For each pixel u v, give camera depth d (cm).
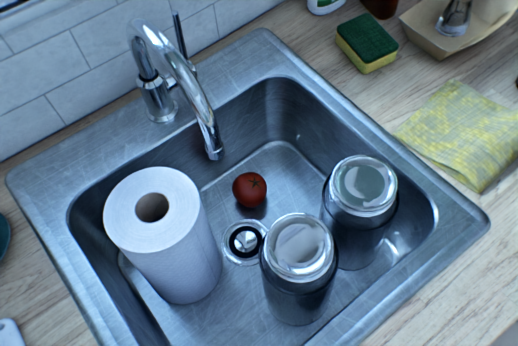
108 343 57.1
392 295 58.2
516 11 80.2
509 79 74.8
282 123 87.6
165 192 60.7
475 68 76.4
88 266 62.3
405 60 78.2
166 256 58.6
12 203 68.1
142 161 72.4
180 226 58.1
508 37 79.2
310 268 56.9
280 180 87.4
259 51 80.8
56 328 58.8
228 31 82.9
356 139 72.0
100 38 67.6
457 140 67.6
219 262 76.6
